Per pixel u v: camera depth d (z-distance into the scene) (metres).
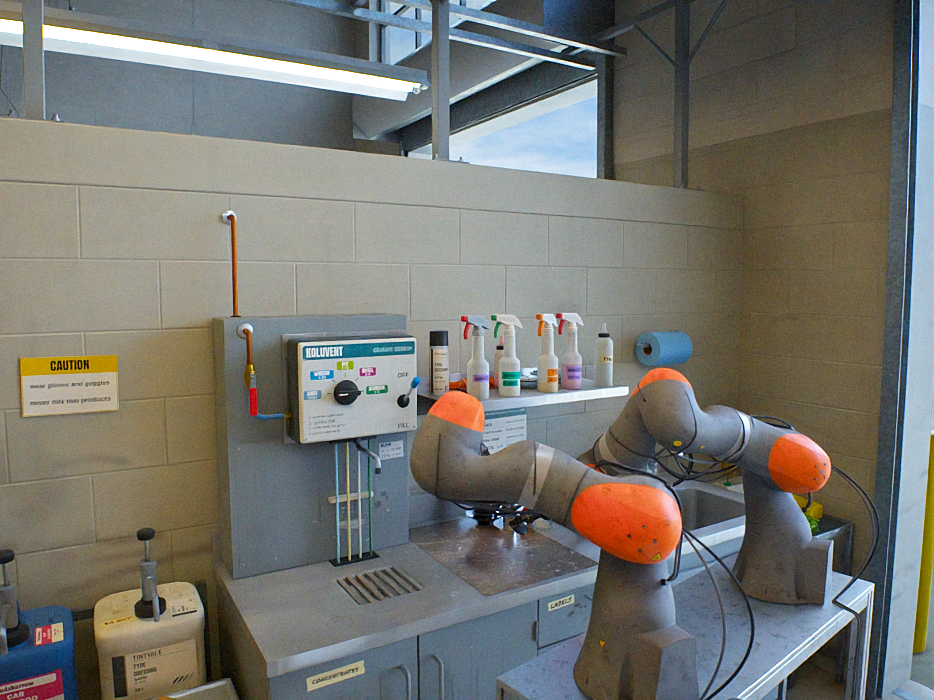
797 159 2.990
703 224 3.100
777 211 3.091
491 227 2.495
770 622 1.620
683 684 1.278
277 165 2.070
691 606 1.711
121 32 2.938
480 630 1.804
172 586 1.876
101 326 1.848
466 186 2.426
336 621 1.678
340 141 7.402
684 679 1.278
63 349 1.802
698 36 3.424
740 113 3.235
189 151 1.933
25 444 1.769
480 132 5.558
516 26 3.277
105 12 6.112
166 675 1.692
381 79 3.689
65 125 1.764
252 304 2.062
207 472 2.026
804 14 2.918
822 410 2.943
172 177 1.915
